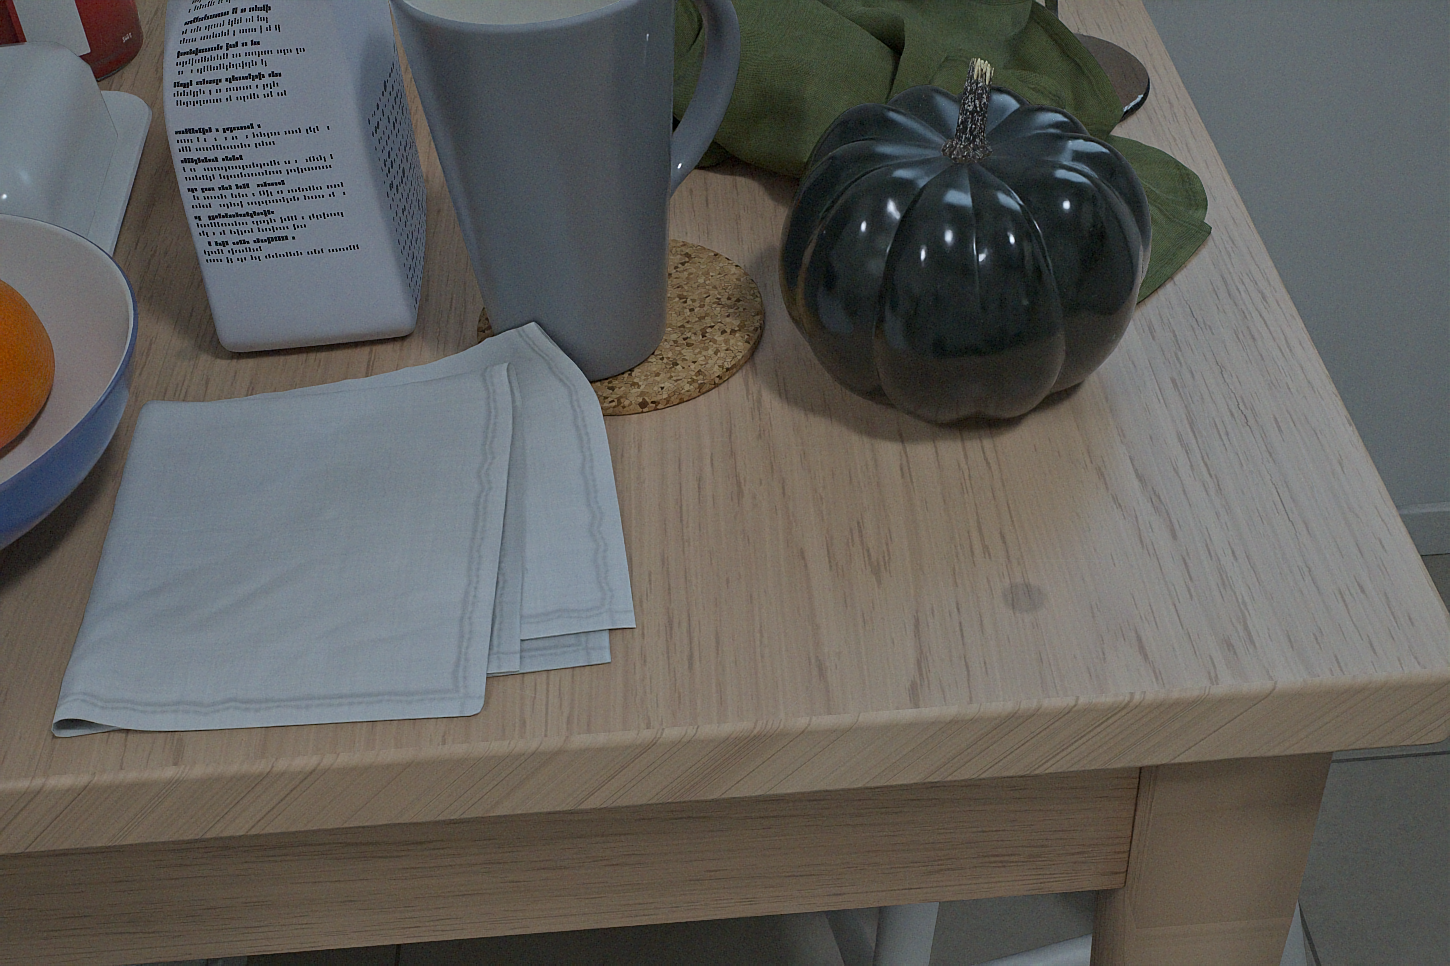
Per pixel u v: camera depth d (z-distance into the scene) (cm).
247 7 54.1
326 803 49.6
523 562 53.7
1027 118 56.2
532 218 54.4
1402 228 136.2
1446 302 141.0
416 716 49.4
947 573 52.6
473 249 57.0
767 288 64.1
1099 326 54.2
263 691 50.2
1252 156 131.5
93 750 49.3
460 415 58.8
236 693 50.2
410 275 62.2
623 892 59.4
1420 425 149.1
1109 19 78.0
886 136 56.1
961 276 52.4
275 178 57.4
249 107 55.7
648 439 58.1
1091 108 69.3
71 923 59.0
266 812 49.7
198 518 55.8
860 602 51.9
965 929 131.3
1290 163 132.0
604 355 58.7
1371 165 132.5
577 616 51.9
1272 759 54.1
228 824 50.0
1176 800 55.2
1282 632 50.0
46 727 50.1
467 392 59.0
